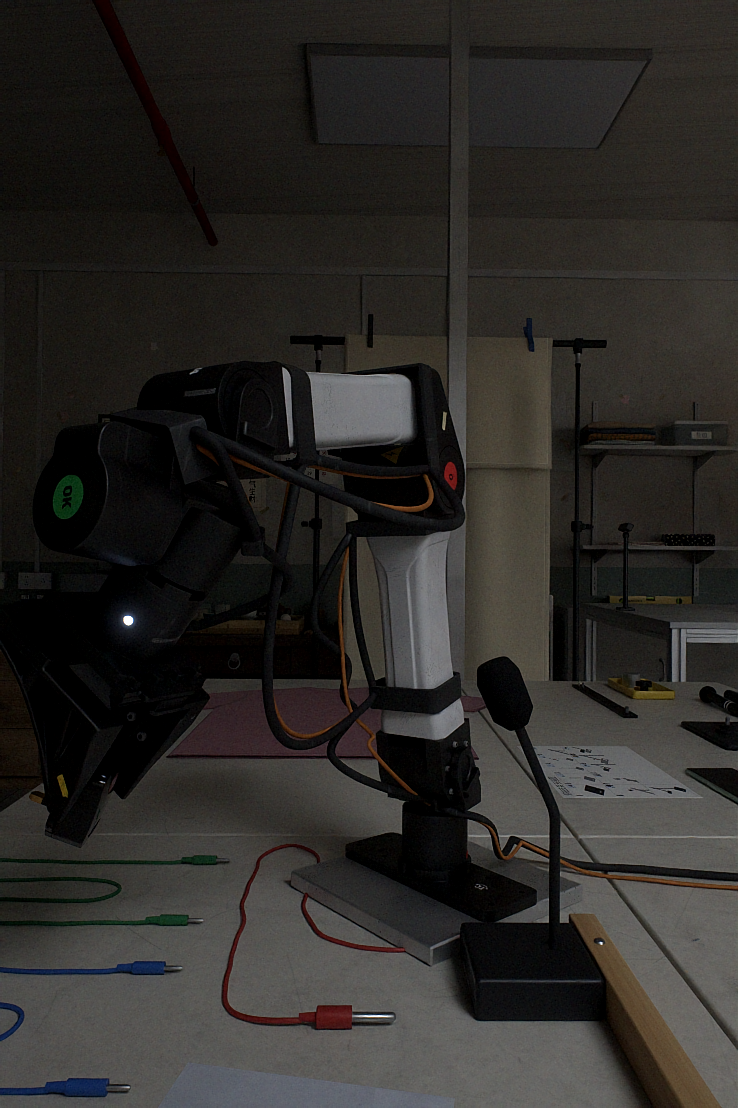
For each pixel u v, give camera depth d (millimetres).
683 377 4259
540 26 2730
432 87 3029
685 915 723
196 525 456
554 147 3456
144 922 692
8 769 3663
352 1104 468
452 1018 557
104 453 405
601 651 3891
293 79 3045
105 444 406
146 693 467
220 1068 499
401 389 643
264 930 686
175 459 438
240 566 4219
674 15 2669
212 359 4228
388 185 3901
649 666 3893
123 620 470
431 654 706
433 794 719
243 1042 527
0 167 3757
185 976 609
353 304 4240
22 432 4211
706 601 4249
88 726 443
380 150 3568
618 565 4245
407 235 4247
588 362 4253
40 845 883
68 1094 470
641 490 4250
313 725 1510
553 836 595
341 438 582
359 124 3291
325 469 548
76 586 3762
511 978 554
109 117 3320
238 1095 474
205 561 466
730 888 778
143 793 1081
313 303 4237
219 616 563
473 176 3801
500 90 3044
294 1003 574
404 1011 565
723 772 1185
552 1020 554
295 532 4225
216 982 601
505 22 2711
